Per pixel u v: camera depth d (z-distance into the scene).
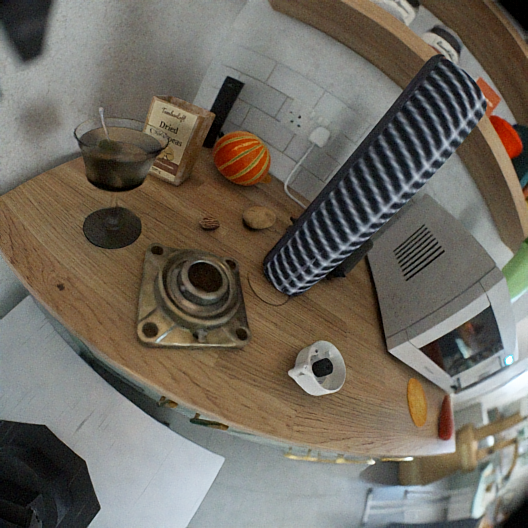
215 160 0.385
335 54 0.326
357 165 0.176
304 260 0.249
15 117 0.119
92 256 0.189
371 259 0.523
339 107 0.415
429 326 0.259
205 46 0.342
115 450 0.201
